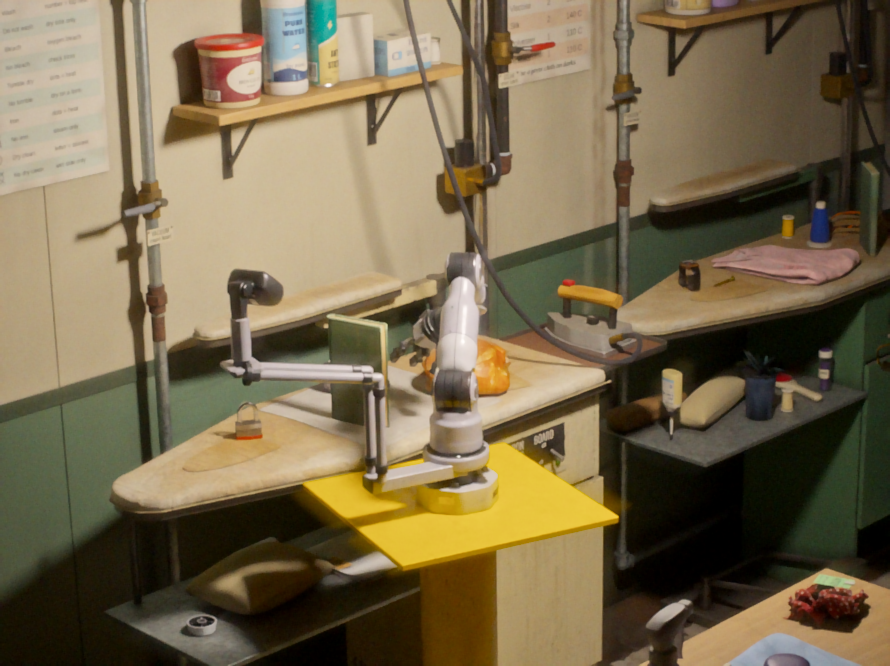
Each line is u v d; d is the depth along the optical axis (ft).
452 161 15.510
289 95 13.777
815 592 11.049
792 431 17.650
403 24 14.870
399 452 13.248
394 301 14.882
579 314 15.399
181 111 13.524
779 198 18.465
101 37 13.091
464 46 15.341
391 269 15.309
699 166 17.572
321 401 14.048
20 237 12.992
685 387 17.195
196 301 14.095
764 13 17.758
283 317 14.027
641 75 16.801
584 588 14.931
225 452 13.192
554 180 16.339
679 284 16.426
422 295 15.066
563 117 16.257
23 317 13.137
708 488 18.642
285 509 15.081
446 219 15.597
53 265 13.214
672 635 8.815
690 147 17.434
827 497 17.542
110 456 13.862
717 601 17.802
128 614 13.357
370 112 14.805
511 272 16.219
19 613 13.604
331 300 14.304
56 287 13.266
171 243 13.840
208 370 14.298
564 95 16.212
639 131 16.930
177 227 13.846
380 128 14.932
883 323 17.043
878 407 17.163
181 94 13.631
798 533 17.865
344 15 14.172
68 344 13.428
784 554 17.928
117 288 13.607
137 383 13.891
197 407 14.300
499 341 15.182
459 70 14.650
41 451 13.457
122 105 13.320
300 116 14.385
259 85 13.526
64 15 12.842
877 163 19.441
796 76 18.265
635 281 17.300
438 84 15.240
